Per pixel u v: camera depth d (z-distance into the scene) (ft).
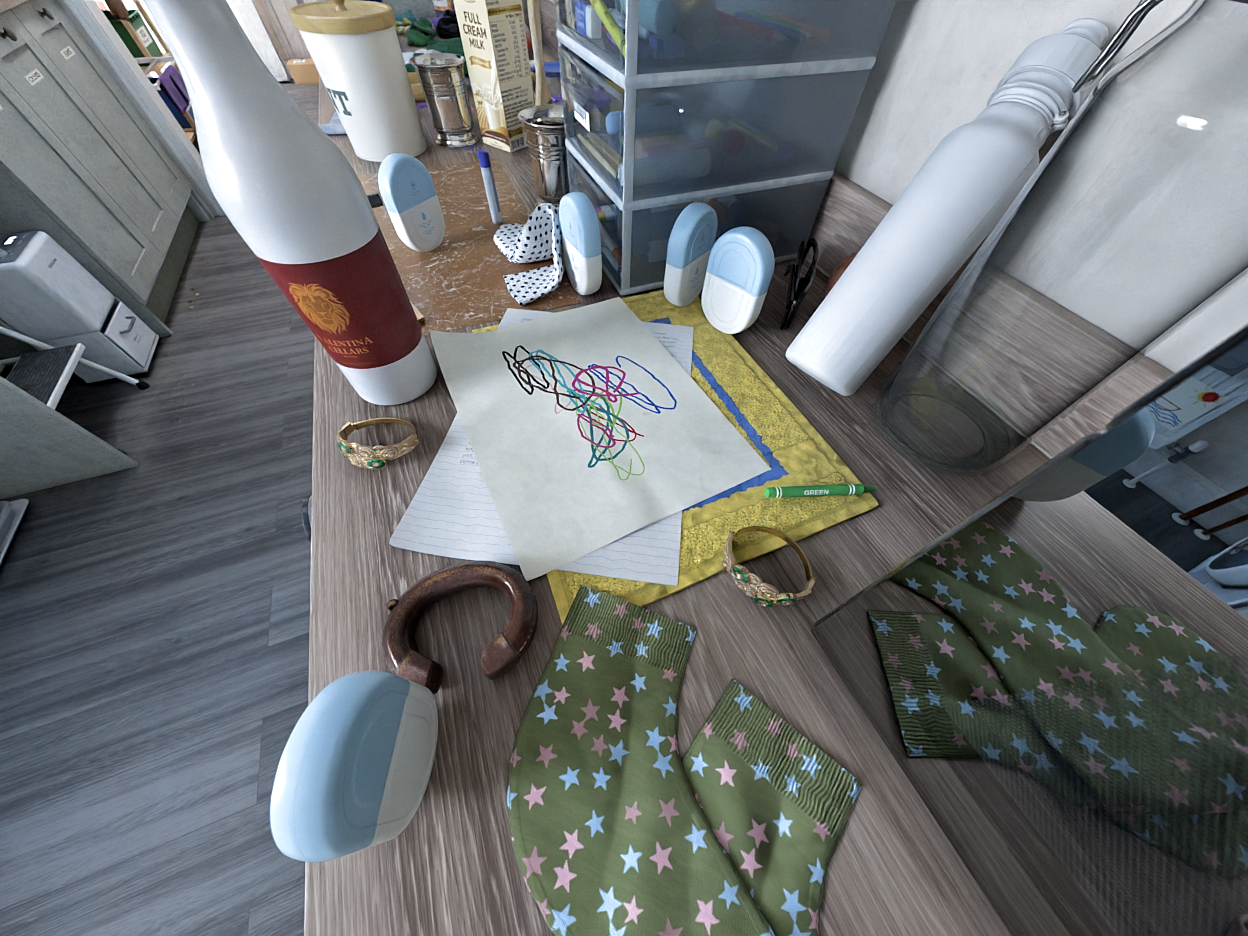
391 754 0.611
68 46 5.708
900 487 1.127
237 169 0.751
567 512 1.036
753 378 1.342
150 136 6.822
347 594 0.922
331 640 0.867
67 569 3.972
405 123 2.224
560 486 1.080
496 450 1.144
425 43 3.793
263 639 3.660
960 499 1.110
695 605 0.929
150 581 3.927
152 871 2.804
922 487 1.129
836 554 1.009
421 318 1.459
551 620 0.902
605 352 1.390
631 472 1.110
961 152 0.970
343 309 0.974
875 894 0.669
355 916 0.639
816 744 0.784
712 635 0.892
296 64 12.569
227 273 6.896
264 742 3.231
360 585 0.935
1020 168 0.944
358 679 0.573
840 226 1.611
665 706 0.807
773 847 0.693
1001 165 0.942
